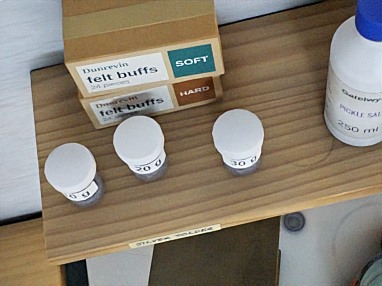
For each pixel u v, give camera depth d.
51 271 0.859
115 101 0.542
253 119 0.503
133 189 0.548
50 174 0.505
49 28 0.568
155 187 0.546
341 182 0.526
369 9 0.415
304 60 0.579
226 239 0.688
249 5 0.591
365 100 0.467
